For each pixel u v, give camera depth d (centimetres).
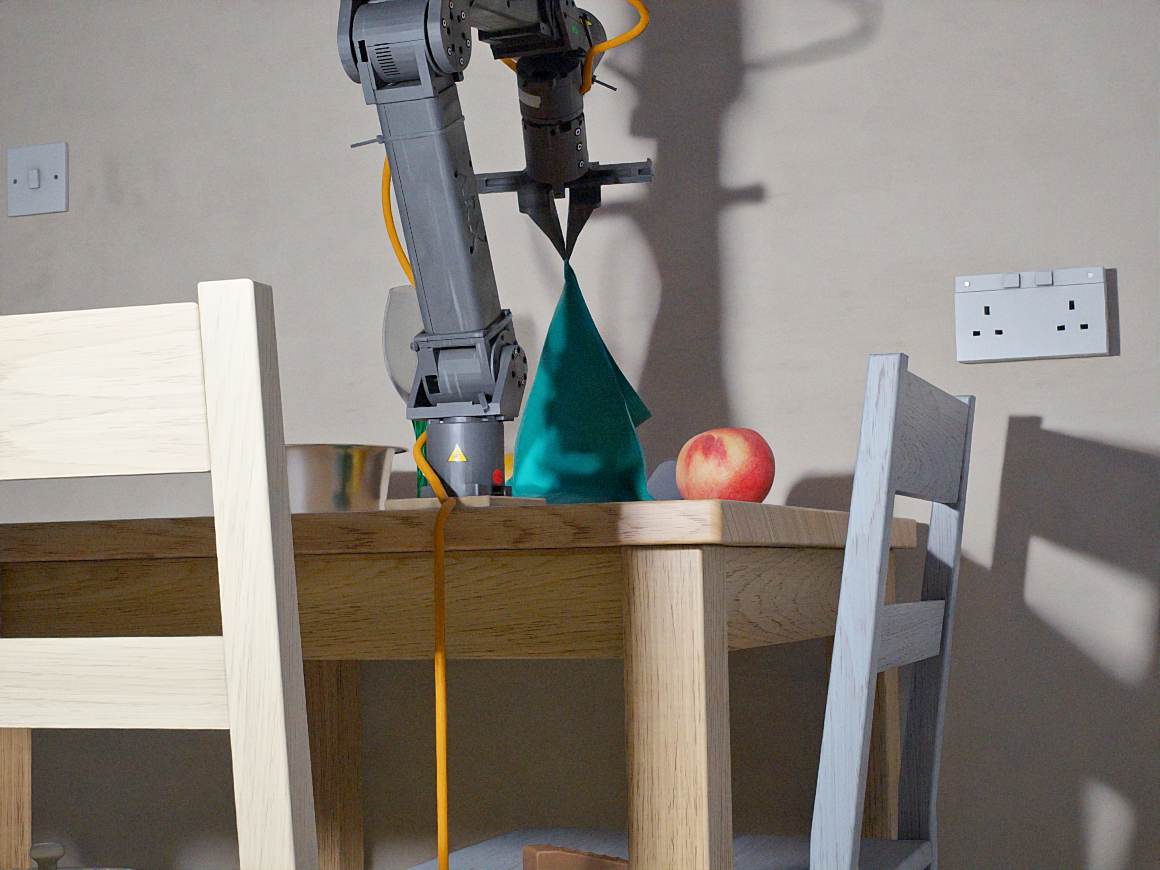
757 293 207.0
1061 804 192.9
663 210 211.3
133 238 235.1
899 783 181.0
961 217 199.7
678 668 135.1
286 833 104.9
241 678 105.1
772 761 203.5
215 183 231.5
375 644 145.7
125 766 231.3
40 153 239.6
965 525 197.8
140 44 236.4
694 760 134.3
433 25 141.9
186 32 234.1
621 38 164.3
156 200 234.3
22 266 240.7
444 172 146.4
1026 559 195.5
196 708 106.7
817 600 173.3
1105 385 193.7
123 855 230.7
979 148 199.5
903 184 202.1
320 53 227.5
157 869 229.0
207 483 229.6
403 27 142.6
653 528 134.2
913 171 201.8
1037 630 194.7
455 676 216.9
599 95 214.7
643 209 212.1
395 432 221.2
